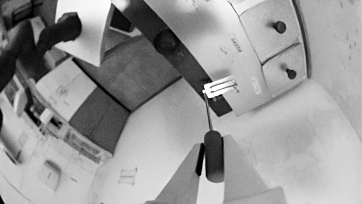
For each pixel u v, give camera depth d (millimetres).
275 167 301
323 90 297
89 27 419
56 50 1057
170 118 972
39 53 206
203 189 414
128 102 1823
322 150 200
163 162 675
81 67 1409
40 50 208
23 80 466
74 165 1063
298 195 175
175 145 719
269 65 241
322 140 218
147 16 345
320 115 269
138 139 1092
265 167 327
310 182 172
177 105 1040
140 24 363
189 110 877
